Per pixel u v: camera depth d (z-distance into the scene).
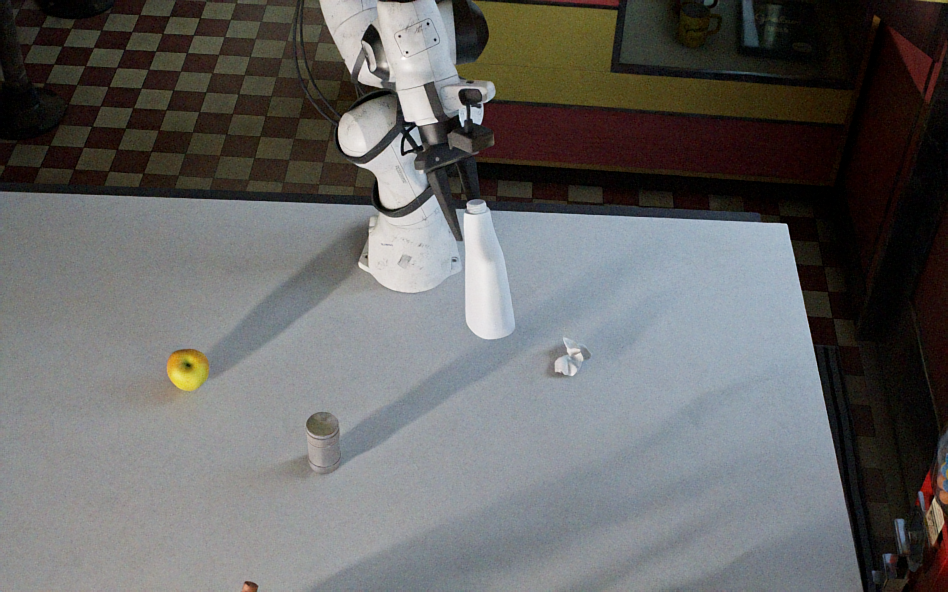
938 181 3.108
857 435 3.324
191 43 4.357
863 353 3.514
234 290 2.472
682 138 3.758
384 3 1.875
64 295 2.443
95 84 4.182
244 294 2.466
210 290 2.469
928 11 2.935
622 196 3.917
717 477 2.221
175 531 2.097
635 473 2.219
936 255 3.128
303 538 2.100
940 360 3.052
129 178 3.875
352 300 2.468
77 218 2.589
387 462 2.212
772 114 3.685
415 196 2.347
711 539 2.133
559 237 2.613
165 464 2.187
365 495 2.163
